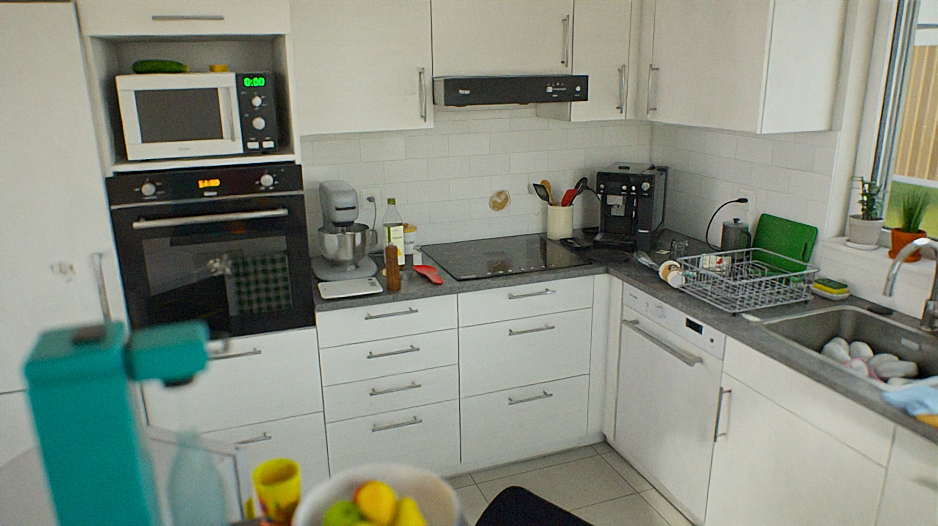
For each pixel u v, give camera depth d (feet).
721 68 7.629
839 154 7.570
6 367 6.598
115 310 6.816
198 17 6.323
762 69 7.050
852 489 5.626
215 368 7.460
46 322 6.616
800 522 6.230
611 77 9.055
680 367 7.777
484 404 8.850
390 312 8.015
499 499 8.704
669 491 8.271
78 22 6.129
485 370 8.709
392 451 8.557
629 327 8.361
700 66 7.959
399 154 9.439
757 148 8.672
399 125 8.226
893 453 5.215
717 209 8.864
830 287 7.395
